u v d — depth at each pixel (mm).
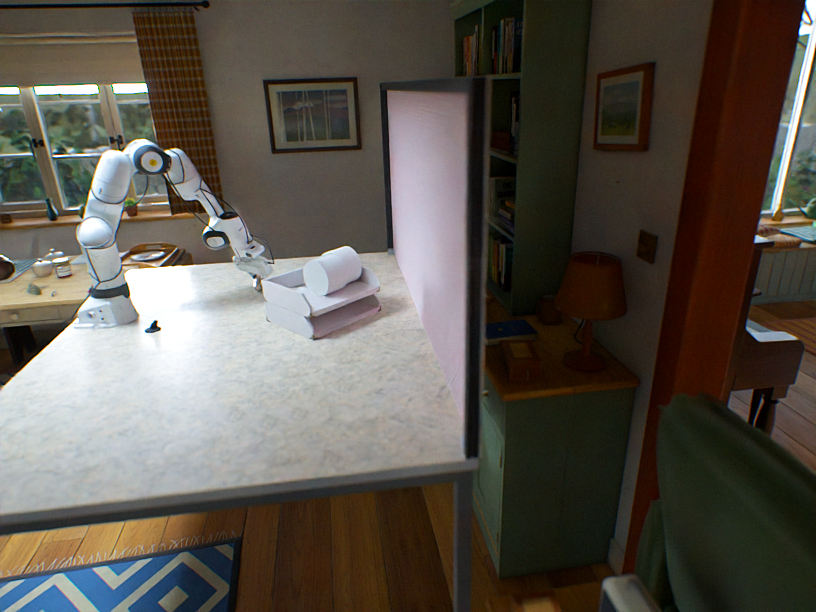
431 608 1919
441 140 1380
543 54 1892
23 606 1971
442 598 1955
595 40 1860
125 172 1914
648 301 1683
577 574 2032
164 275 2585
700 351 1516
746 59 1231
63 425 1434
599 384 1740
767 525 969
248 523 2322
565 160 2045
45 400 1555
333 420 1417
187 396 1552
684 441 1183
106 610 1944
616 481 1932
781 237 4266
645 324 1711
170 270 2655
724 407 1210
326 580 2041
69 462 1289
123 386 1616
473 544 2179
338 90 3706
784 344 1996
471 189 1019
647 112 1576
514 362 1740
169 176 2017
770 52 1233
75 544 2242
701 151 1356
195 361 1751
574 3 1846
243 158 3785
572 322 2182
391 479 1256
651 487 1716
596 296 1678
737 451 1078
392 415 1431
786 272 4254
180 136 3570
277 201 3928
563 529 1980
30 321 2795
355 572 2070
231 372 1676
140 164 1881
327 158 3871
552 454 1842
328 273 1917
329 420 1418
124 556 2176
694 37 1376
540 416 1775
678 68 1447
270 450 1308
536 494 1898
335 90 3703
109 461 1288
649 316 1685
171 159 1982
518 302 2237
